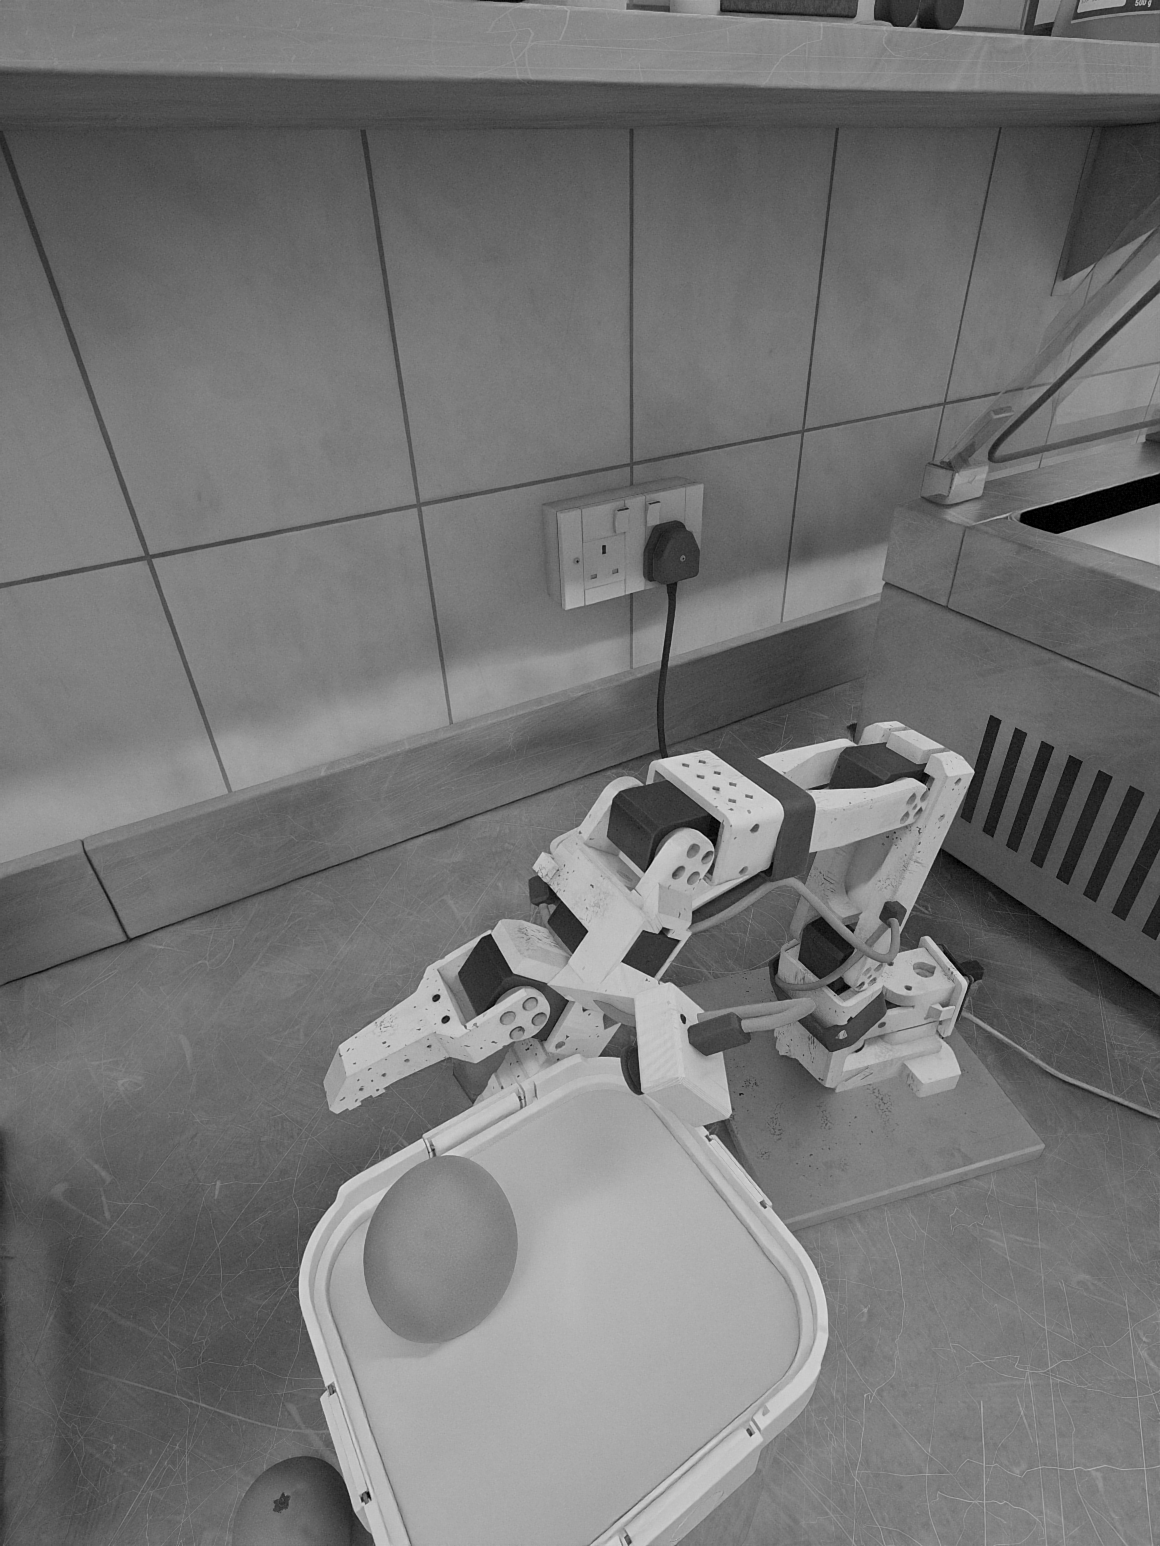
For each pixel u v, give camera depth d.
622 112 0.476
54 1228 0.492
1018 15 0.704
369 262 0.553
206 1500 0.386
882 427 0.857
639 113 0.486
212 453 0.561
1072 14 0.542
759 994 0.599
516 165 0.568
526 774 0.815
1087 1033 0.580
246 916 0.704
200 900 0.700
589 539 0.701
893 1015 0.509
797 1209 0.472
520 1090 0.324
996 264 0.826
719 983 0.609
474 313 0.602
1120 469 0.701
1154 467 0.703
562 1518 0.229
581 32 0.343
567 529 0.686
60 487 0.528
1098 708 0.554
